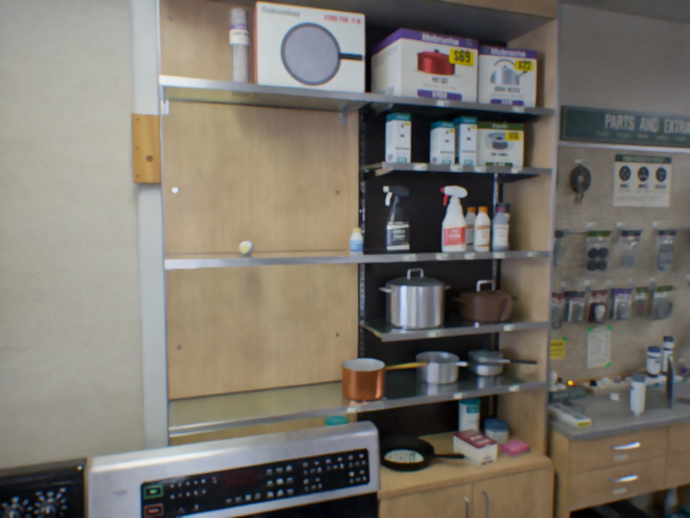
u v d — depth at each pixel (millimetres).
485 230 2180
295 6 2012
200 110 1986
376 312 2328
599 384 2743
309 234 2167
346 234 2220
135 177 1944
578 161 2689
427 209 2371
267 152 2083
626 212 2823
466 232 2276
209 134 2004
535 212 2285
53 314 1970
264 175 2086
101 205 1995
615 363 2883
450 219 2123
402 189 2061
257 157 2071
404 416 2417
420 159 2340
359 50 1941
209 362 2073
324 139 2156
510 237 2454
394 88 1991
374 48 2134
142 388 2064
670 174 2904
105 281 2021
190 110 1975
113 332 2045
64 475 1291
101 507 1276
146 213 2002
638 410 2374
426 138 2341
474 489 2112
